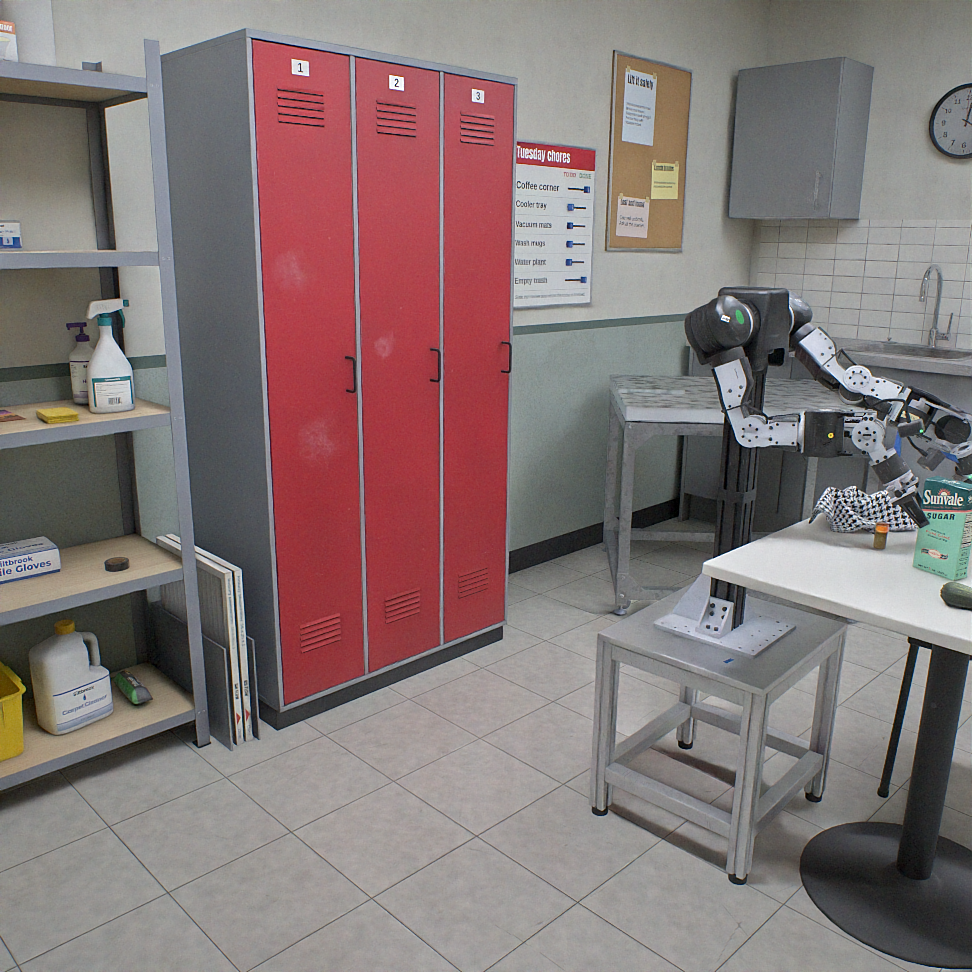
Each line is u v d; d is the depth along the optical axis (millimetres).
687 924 1813
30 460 2328
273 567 2383
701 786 2285
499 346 2810
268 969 1686
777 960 1719
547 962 1713
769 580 1635
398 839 2069
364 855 2012
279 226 2200
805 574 1667
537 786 2280
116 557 2303
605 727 2091
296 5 2594
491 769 2352
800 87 3917
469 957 1723
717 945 1757
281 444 2327
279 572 2400
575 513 3980
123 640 2608
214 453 2500
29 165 2187
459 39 3029
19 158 2169
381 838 2071
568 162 3494
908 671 2167
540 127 3374
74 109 2233
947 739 1781
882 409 1878
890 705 2696
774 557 1757
